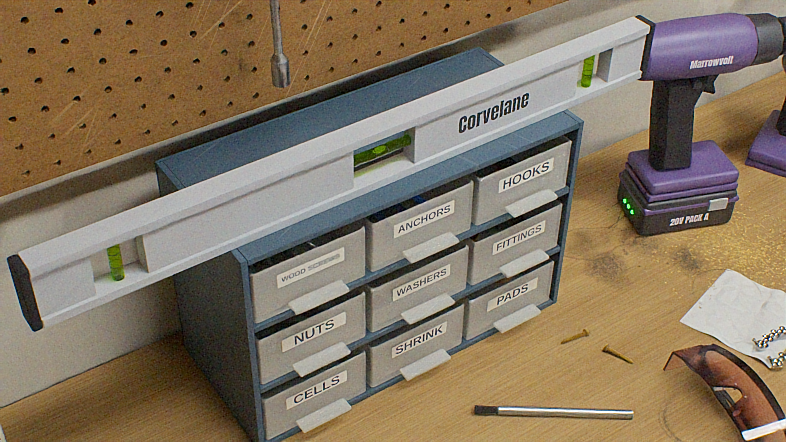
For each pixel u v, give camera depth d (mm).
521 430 986
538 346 1066
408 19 993
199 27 868
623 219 1218
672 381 1034
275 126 956
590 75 986
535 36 1146
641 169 1172
